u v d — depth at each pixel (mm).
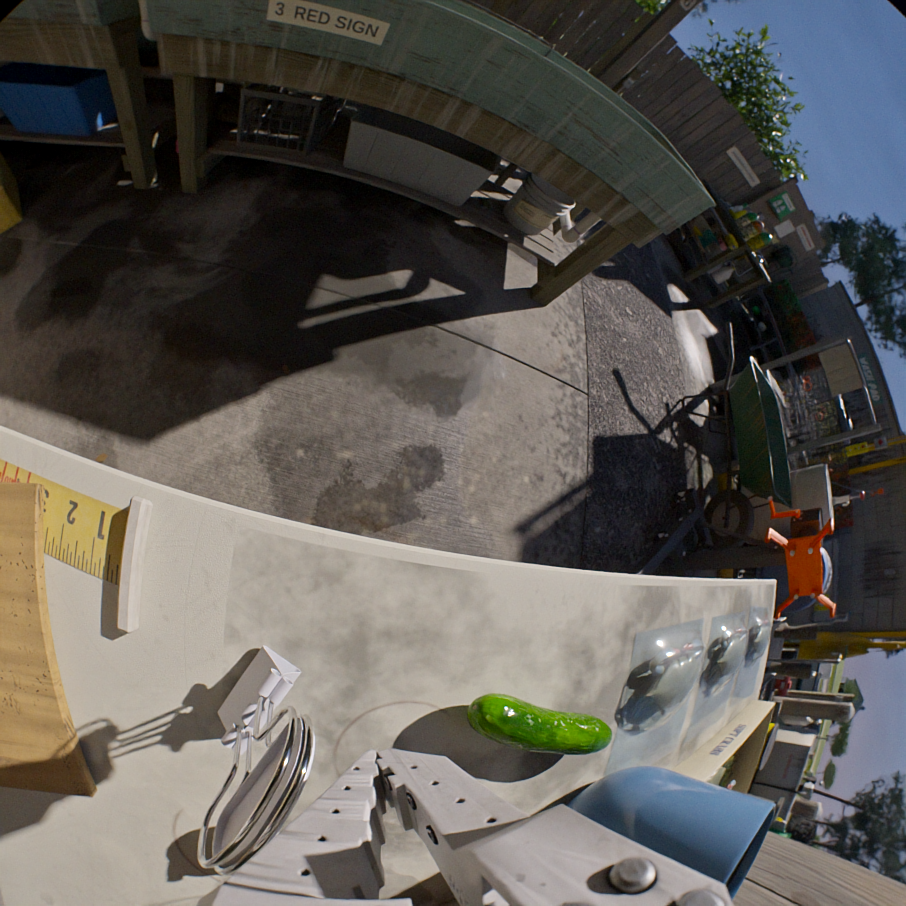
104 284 694
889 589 1655
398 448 1119
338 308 1105
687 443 1955
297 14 285
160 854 71
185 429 829
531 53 414
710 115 1589
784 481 1587
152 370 790
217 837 51
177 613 131
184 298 857
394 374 1155
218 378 895
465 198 1117
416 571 194
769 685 2619
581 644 236
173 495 142
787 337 3258
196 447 840
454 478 1186
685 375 2140
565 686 223
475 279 1399
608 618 252
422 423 1170
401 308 1212
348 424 1061
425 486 1136
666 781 167
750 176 2017
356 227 1191
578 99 528
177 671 123
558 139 681
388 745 164
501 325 1406
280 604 158
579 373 1565
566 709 220
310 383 1027
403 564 191
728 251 2166
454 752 179
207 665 132
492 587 212
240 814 60
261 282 991
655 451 1748
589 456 1489
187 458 822
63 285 593
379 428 1102
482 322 1365
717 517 1803
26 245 470
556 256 1712
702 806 121
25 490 86
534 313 1513
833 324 2703
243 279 962
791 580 930
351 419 1067
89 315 665
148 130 534
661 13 700
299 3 257
